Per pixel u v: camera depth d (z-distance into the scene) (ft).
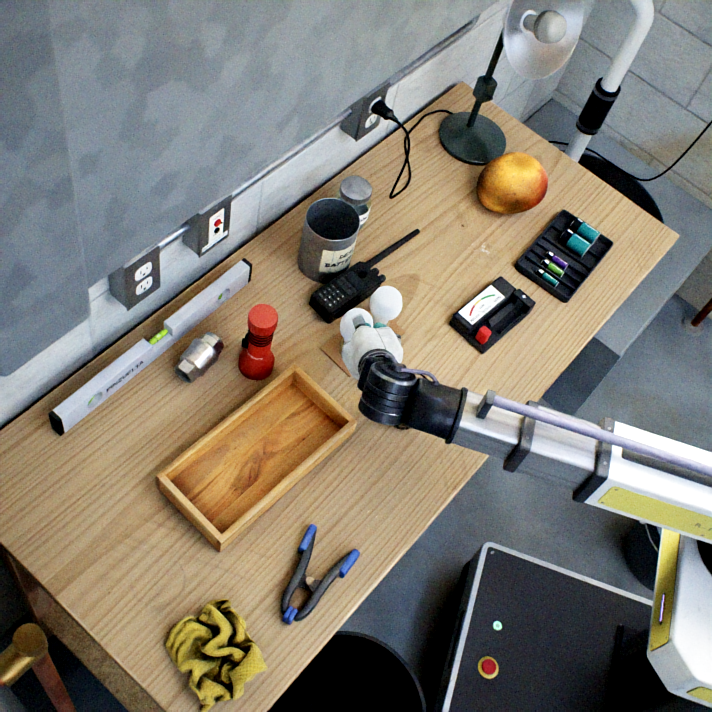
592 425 4.102
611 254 6.180
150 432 4.874
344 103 0.899
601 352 7.971
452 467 5.095
